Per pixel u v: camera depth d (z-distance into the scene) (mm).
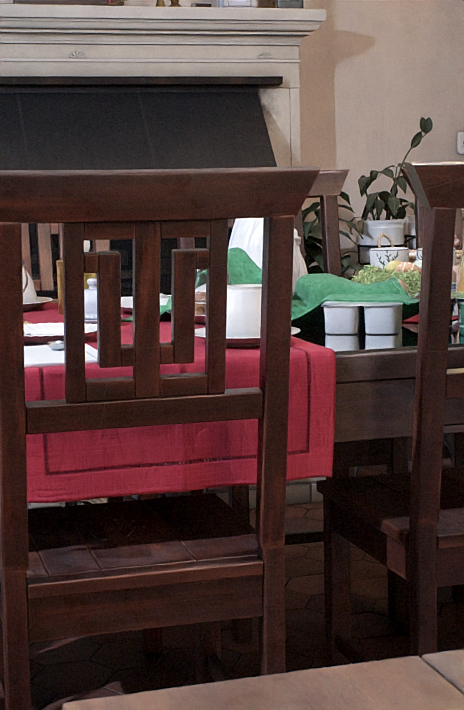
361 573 3423
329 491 2395
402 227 4290
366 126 4551
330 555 2435
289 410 2074
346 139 4536
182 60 4117
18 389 1786
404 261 2953
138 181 1746
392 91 4562
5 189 1709
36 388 1955
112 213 1749
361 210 4585
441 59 4599
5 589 1853
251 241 2864
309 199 4525
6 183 1707
